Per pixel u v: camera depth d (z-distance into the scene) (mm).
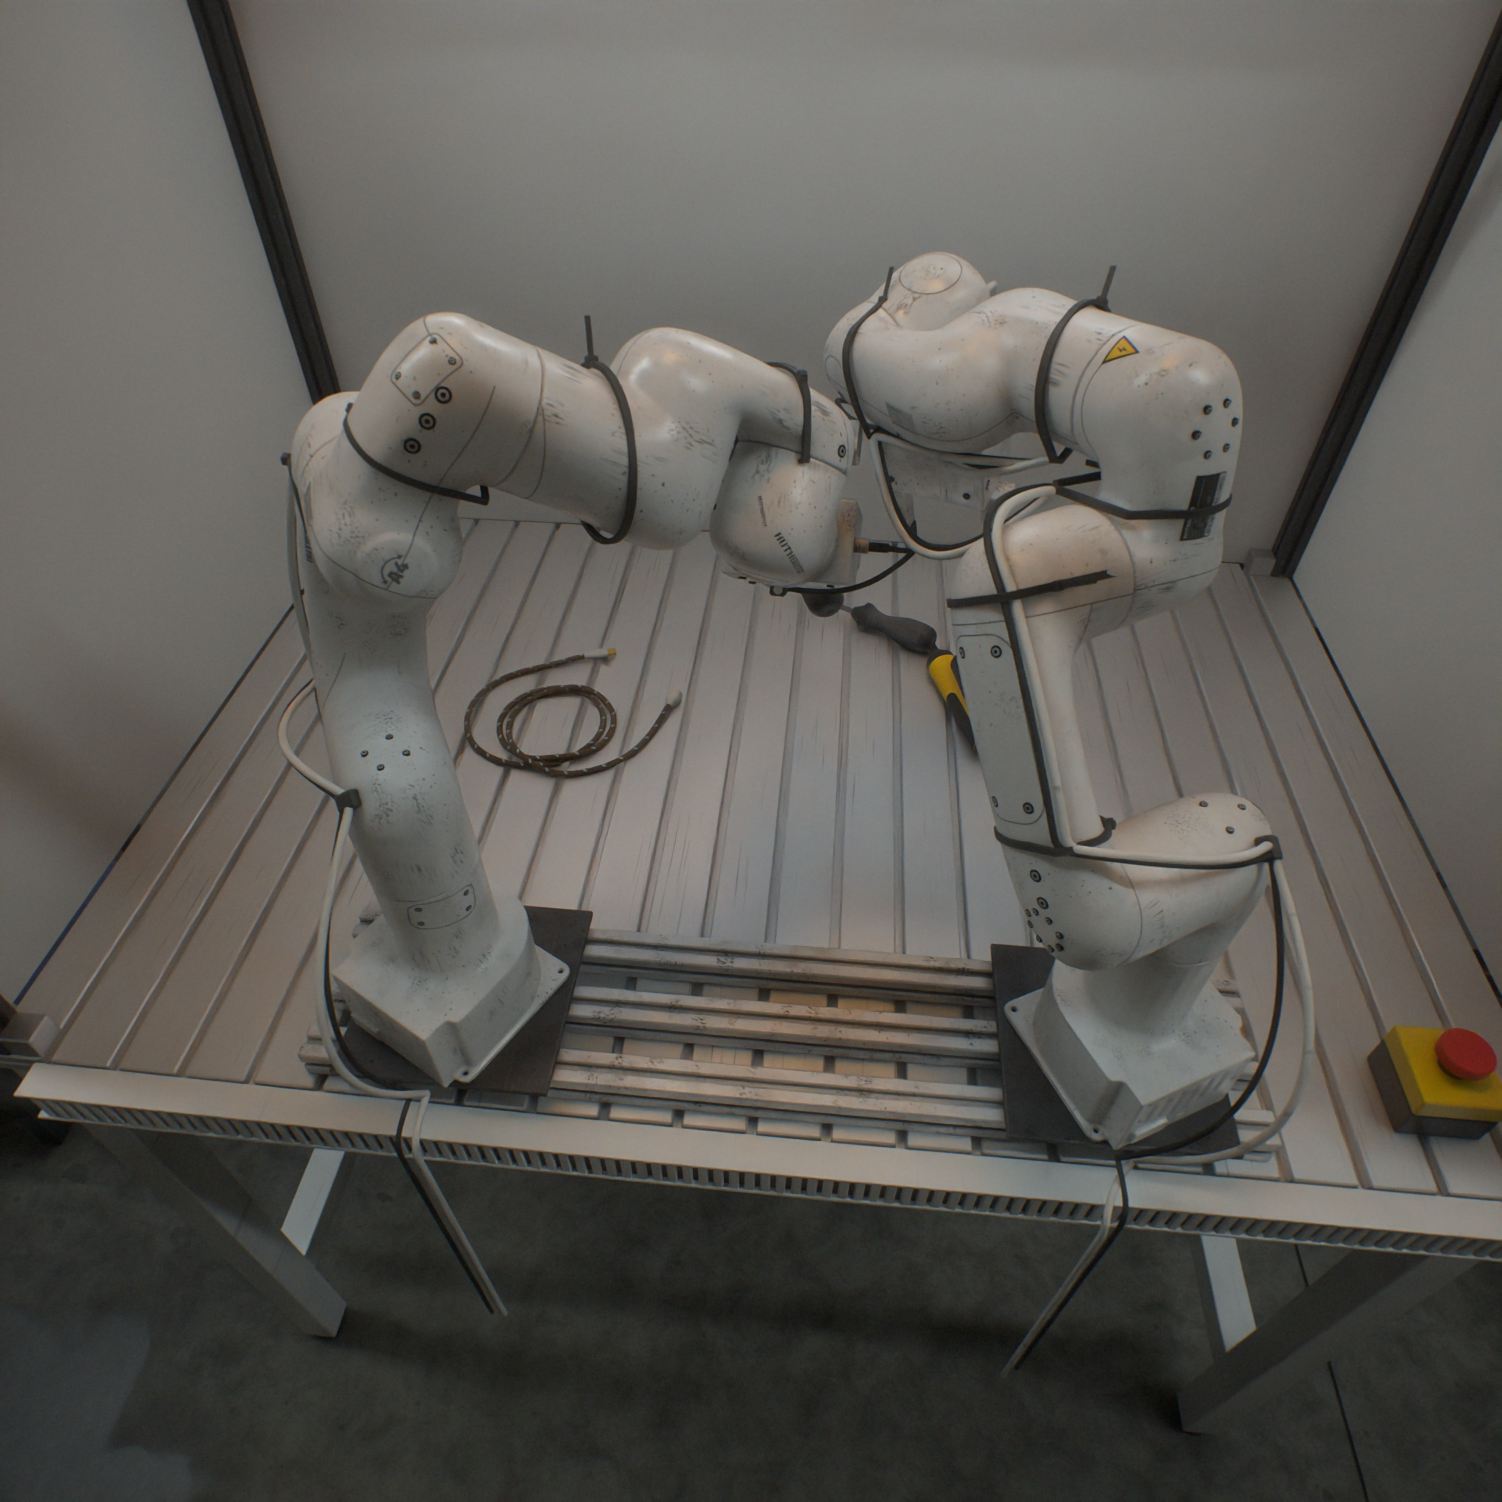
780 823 1048
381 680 704
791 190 1101
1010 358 603
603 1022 842
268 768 1085
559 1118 808
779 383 589
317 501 524
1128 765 1093
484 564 1363
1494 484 944
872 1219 1586
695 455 565
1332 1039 857
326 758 1096
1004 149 1053
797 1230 1574
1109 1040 734
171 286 1015
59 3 842
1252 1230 774
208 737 1119
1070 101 1016
